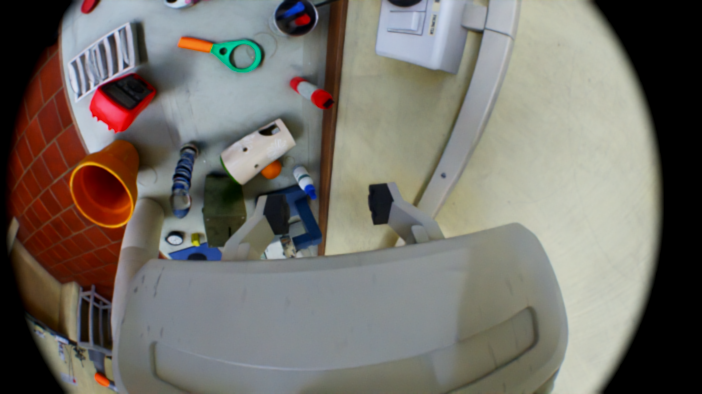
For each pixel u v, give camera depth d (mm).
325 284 58
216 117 312
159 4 108
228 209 328
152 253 276
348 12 230
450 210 201
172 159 315
